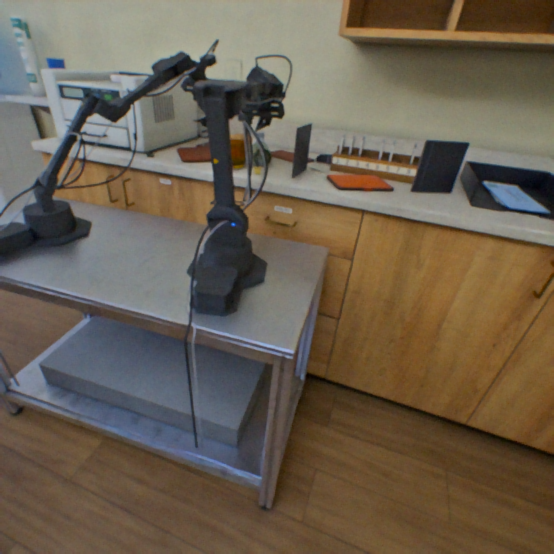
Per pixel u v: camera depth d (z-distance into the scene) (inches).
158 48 57.77
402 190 40.99
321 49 49.30
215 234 33.12
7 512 40.05
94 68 64.04
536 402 43.37
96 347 50.08
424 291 41.29
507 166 44.98
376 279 42.85
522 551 39.97
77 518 39.92
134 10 56.03
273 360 27.33
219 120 25.41
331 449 49.10
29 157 75.13
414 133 50.46
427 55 45.28
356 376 52.50
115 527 39.39
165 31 55.93
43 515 39.99
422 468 47.51
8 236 34.70
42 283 31.55
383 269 41.81
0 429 48.55
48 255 35.87
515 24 40.64
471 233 35.96
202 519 40.60
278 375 27.92
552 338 38.47
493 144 47.61
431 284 40.50
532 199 39.31
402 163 43.09
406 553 39.02
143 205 50.64
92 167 50.49
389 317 44.97
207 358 49.69
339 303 46.76
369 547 39.27
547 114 43.94
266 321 28.92
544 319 37.72
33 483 42.83
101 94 45.68
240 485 44.14
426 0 42.37
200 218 48.02
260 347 26.81
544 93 43.02
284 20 49.13
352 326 47.93
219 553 37.92
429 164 38.82
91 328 53.44
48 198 36.82
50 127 75.27
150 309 29.31
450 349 44.04
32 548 37.34
